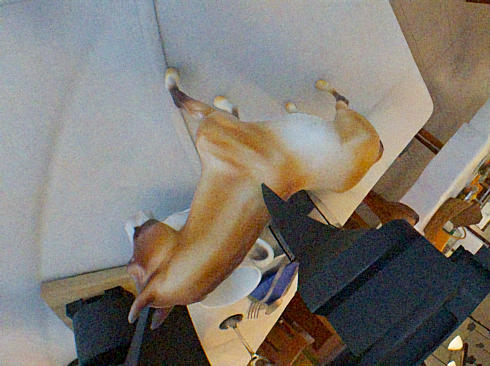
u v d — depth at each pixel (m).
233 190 0.067
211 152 0.065
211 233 0.051
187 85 0.088
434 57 1.660
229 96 0.126
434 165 1.340
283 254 0.277
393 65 0.290
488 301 5.005
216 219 0.056
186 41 0.074
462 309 0.052
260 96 0.154
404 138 0.454
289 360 0.586
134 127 0.060
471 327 2.046
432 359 3.357
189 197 0.120
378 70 0.273
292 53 0.159
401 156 1.637
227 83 0.119
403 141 0.458
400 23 1.149
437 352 3.671
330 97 0.233
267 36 0.129
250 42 0.118
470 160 1.330
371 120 0.328
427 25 1.342
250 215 0.070
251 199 0.073
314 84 0.202
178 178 0.105
